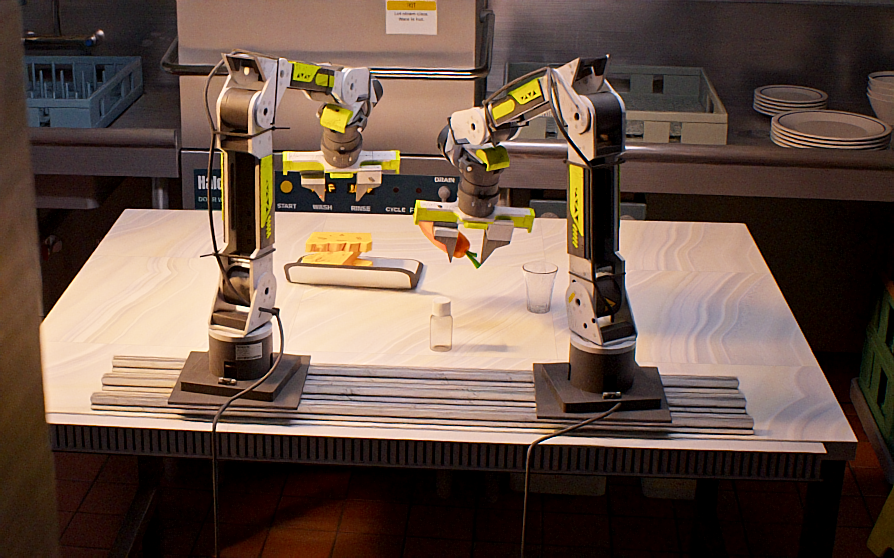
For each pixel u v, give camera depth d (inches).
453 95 127.79
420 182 130.61
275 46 129.70
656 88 149.41
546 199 129.96
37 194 141.77
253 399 84.18
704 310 97.21
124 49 160.07
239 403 83.83
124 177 150.05
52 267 172.54
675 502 139.29
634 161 125.63
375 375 88.38
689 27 146.71
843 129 128.27
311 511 141.01
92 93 154.56
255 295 84.43
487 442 80.70
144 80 160.73
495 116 86.06
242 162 84.92
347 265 101.62
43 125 142.00
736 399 82.17
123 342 95.62
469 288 102.68
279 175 133.14
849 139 123.17
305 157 94.76
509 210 92.02
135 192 167.36
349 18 127.53
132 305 101.79
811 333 156.12
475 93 130.16
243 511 141.44
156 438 84.15
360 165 94.67
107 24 159.55
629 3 147.25
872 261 152.18
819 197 123.12
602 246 82.61
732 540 132.02
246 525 139.09
